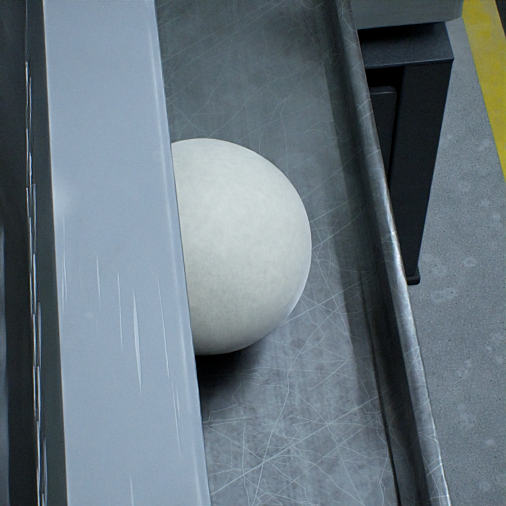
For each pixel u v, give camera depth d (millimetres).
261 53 504
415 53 977
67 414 166
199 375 429
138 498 160
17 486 405
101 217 182
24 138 411
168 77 499
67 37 200
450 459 1167
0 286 445
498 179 1333
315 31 510
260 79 497
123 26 201
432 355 1224
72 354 170
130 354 170
